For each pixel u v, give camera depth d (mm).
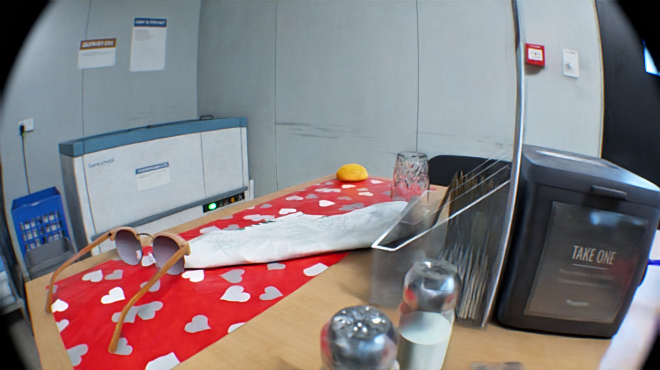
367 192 672
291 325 263
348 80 1527
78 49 1294
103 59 1483
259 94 1872
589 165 215
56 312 219
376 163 1566
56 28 1085
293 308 288
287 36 1650
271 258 362
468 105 1243
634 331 182
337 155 1679
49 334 186
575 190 186
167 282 314
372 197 637
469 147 1292
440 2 1158
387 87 1427
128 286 295
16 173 1103
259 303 292
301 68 1658
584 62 878
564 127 1021
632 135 863
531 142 1126
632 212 161
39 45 1021
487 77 1159
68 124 1391
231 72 1964
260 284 325
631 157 890
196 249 345
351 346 123
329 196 641
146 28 1684
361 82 1492
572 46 888
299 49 1631
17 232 917
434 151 1388
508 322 237
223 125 1723
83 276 298
